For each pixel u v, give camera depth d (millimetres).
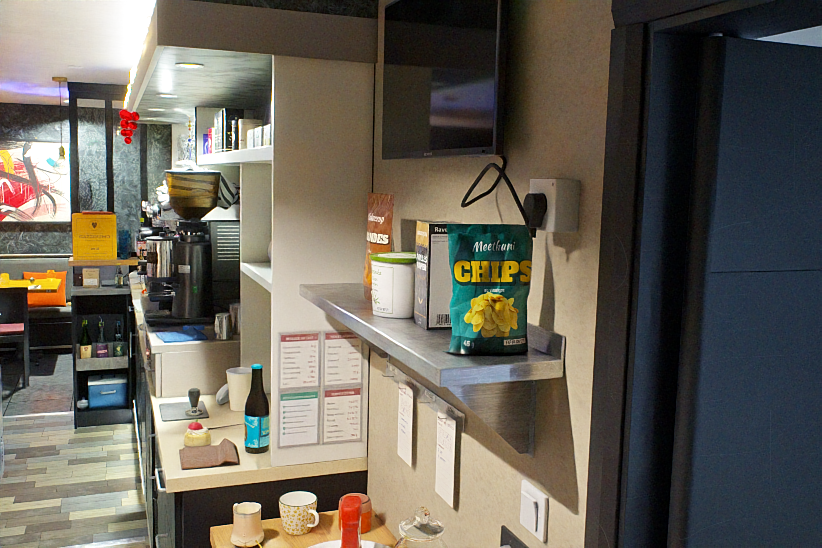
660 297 1111
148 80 2692
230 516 2159
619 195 1109
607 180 1133
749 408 1126
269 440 2319
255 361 2884
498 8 1354
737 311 1097
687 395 1095
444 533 1764
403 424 1952
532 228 1247
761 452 1144
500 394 1357
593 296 1201
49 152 8037
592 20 1190
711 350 1089
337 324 2204
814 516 1199
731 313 1094
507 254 1292
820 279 1146
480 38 1420
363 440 2273
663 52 1065
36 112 7982
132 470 4861
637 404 1119
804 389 1160
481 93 1420
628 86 1088
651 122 1071
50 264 8036
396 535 2066
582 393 1234
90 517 4190
